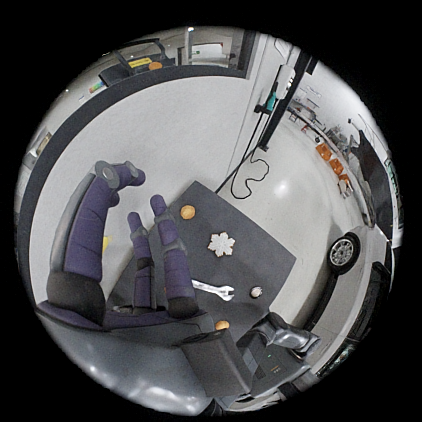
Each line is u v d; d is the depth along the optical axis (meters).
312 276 1.083
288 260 0.406
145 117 0.145
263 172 1.439
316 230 1.269
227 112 0.340
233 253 0.406
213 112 0.287
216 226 0.428
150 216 0.438
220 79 0.156
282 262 0.403
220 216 0.439
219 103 0.262
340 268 0.741
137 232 0.121
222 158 0.709
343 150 1.991
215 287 0.363
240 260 0.400
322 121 1.967
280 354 0.183
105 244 0.259
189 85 0.135
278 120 0.982
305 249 1.185
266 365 0.159
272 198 1.337
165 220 0.117
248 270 0.392
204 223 0.429
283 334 0.189
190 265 0.388
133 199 0.292
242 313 0.344
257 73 0.164
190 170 0.482
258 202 1.306
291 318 0.916
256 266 0.396
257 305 0.354
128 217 0.124
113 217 0.251
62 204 0.084
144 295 0.075
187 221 0.427
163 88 0.108
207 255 0.400
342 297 0.443
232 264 0.396
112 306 0.303
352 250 0.636
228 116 0.370
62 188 0.073
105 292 0.352
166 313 0.061
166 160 0.310
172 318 0.053
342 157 1.510
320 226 1.293
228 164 0.931
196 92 0.169
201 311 0.060
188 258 0.394
